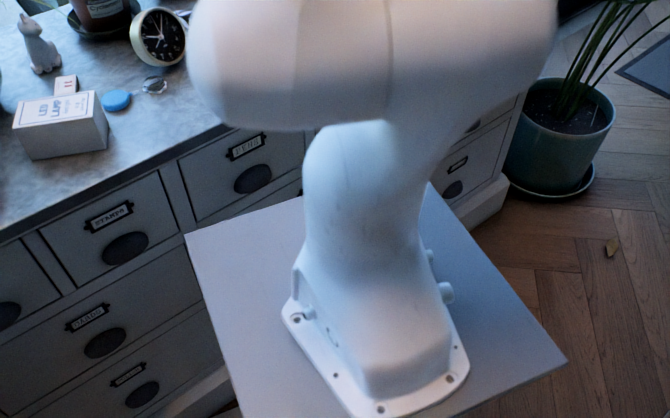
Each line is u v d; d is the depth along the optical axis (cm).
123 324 99.2
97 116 74.7
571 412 137.3
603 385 141.5
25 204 70.3
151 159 75.8
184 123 79.9
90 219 78.9
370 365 51.1
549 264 166.5
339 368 56.6
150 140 77.6
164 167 82.0
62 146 74.7
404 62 33.6
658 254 167.7
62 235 78.0
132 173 75.2
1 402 91.7
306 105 34.7
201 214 93.9
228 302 63.2
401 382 52.7
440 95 35.7
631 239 171.7
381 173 42.2
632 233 173.2
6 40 96.1
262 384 56.7
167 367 117.7
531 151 171.9
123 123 80.3
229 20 32.6
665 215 177.6
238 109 35.0
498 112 141.8
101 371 103.7
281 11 31.9
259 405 55.2
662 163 192.9
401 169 41.2
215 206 94.9
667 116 209.1
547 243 171.7
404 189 42.6
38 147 74.0
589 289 160.4
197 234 70.0
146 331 104.9
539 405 138.7
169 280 99.6
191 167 85.6
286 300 63.2
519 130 172.4
